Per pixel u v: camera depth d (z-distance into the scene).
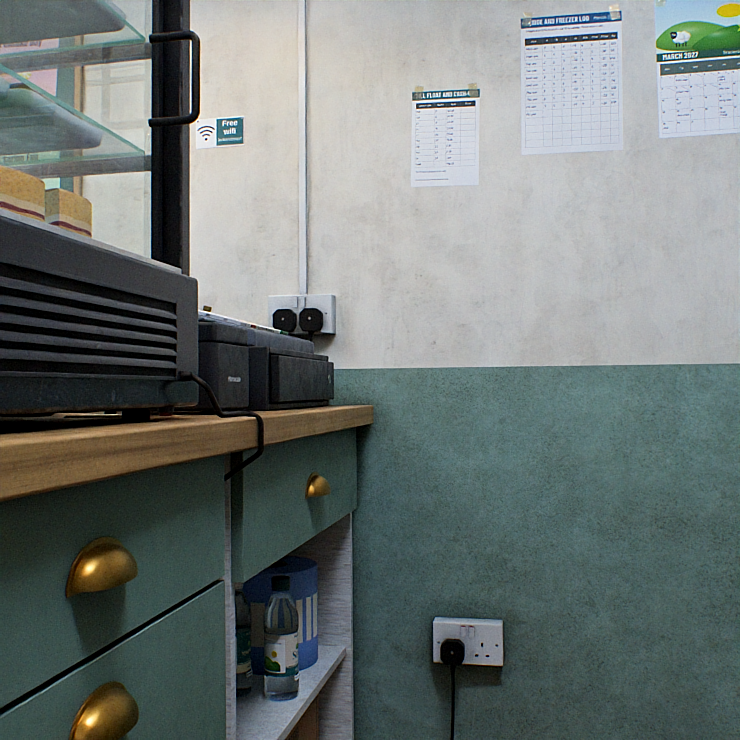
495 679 1.720
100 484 0.716
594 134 1.704
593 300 1.698
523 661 1.709
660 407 1.667
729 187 1.649
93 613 0.701
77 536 0.679
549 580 1.703
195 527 0.915
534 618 1.707
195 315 0.972
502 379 1.732
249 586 1.584
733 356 1.641
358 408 1.615
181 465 0.881
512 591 1.717
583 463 1.695
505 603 1.720
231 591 1.068
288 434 1.157
